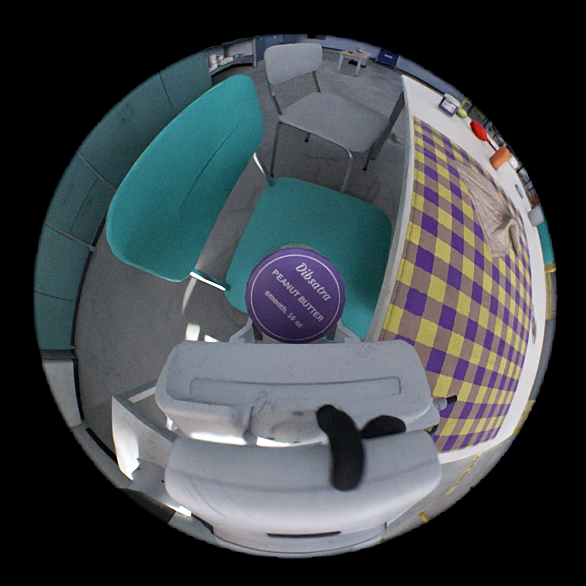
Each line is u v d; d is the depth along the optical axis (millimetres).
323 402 102
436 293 242
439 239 253
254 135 357
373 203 1065
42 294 407
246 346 152
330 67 1386
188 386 116
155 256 245
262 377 128
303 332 177
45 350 430
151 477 238
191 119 185
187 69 570
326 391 122
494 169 311
